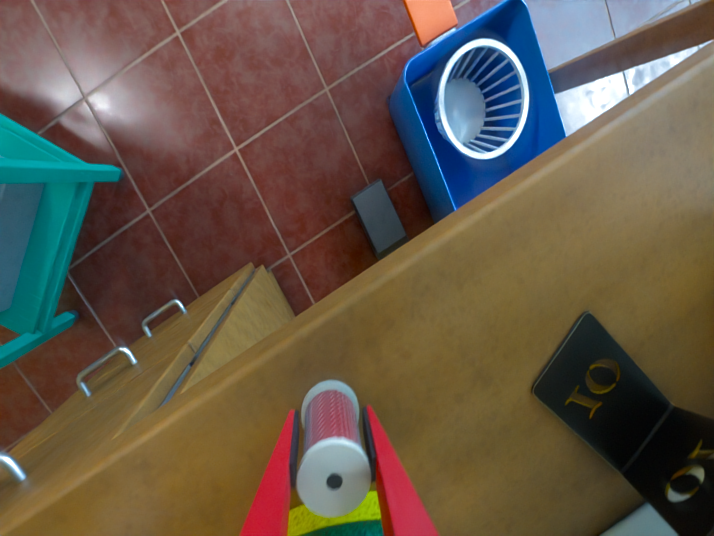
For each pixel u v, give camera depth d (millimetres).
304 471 136
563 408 200
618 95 948
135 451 173
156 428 173
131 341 910
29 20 738
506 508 211
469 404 193
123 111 801
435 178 728
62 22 748
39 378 896
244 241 898
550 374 194
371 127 883
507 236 176
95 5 751
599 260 186
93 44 765
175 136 828
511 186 176
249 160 861
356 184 906
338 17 823
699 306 201
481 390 192
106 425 307
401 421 189
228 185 866
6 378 885
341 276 949
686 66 181
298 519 183
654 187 182
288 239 912
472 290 179
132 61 783
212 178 858
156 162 833
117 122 804
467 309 181
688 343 206
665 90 173
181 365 390
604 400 203
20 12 733
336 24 825
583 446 210
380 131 888
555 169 173
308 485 138
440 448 196
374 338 178
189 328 512
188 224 872
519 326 187
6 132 650
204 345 481
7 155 658
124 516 180
